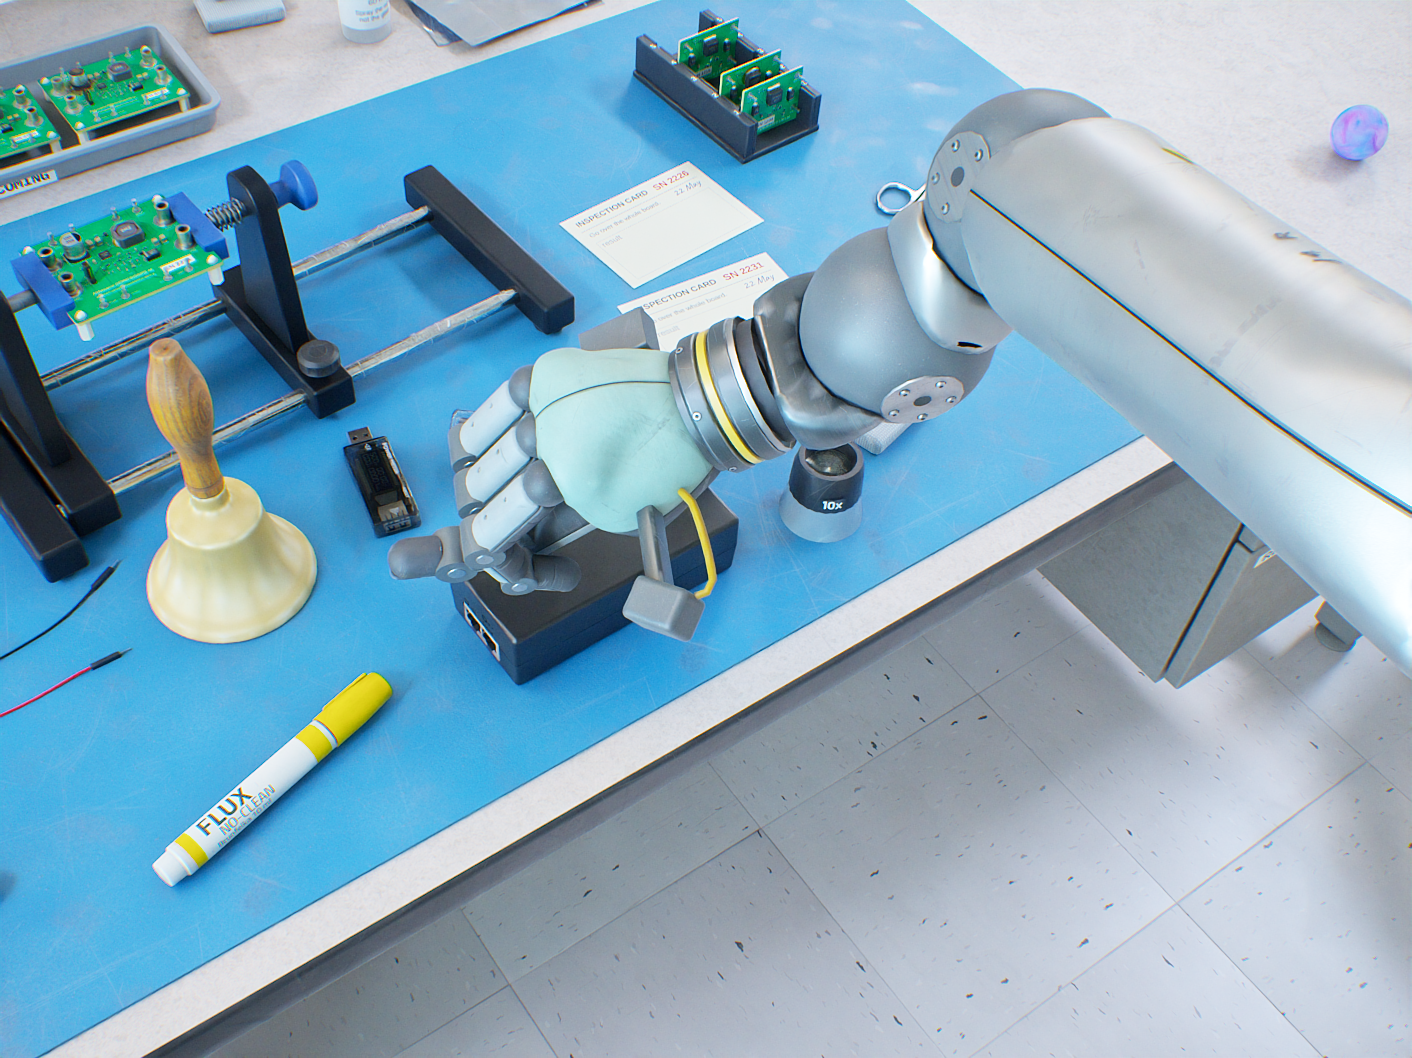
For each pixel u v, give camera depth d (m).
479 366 0.875
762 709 0.748
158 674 0.734
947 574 0.800
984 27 1.124
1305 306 0.396
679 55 1.018
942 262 0.543
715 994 1.491
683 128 1.025
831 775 1.652
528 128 1.016
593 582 0.731
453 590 0.749
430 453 0.831
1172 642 1.371
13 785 0.693
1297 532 0.382
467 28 1.088
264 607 0.748
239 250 0.820
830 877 1.576
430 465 0.826
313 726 0.701
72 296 0.731
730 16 1.112
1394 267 0.976
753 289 0.927
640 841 1.591
